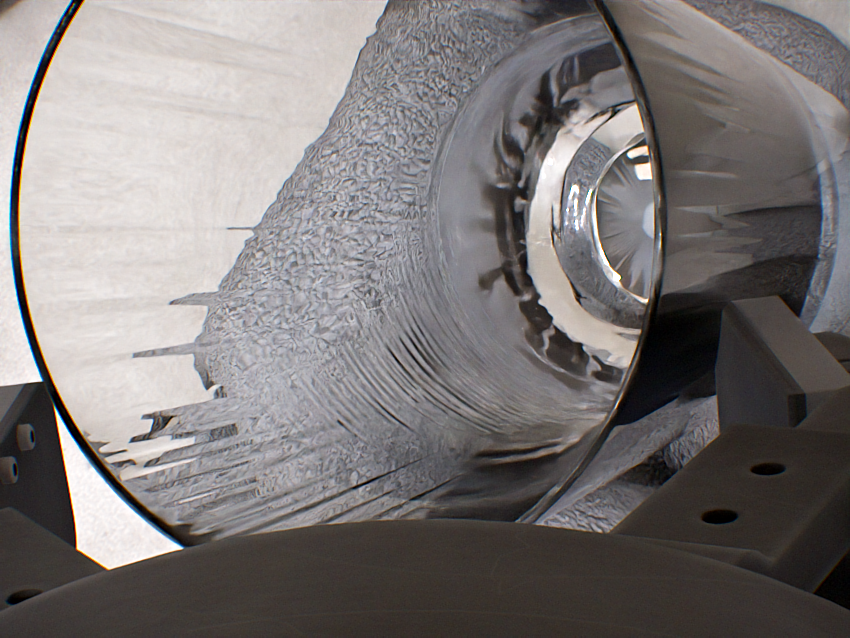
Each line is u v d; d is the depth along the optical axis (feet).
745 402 0.580
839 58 1.325
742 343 0.573
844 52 1.344
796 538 0.361
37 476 0.592
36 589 0.380
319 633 0.186
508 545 0.209
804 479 0.391
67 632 0.200
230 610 0.194
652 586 0.204
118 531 1.368
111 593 0.208
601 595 0.198
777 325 0.579
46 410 0.618
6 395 0.601
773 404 0.532
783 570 0.355
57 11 1.578
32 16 1.579
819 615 0.212
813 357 0.541
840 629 0.211
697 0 1.332
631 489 1.217
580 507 1.163
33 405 0.599
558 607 0.193
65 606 0.209
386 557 0.205
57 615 0.207
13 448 0.563
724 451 0.414
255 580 0.202
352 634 0.185
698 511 0.380
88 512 1.377
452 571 0.200
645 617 0.194
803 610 0.212
